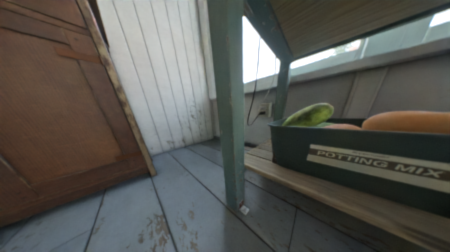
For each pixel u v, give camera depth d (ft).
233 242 0.703
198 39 2.566
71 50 0.852
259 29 0.786
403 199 0.435
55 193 0.927
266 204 0.980
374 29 0.874
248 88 1.973
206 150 2.493
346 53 1.203
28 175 0.827
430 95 0.919
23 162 0.803
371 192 0.494
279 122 0.989
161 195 1.144
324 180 0.622
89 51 0.920
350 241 0.682
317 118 0.714
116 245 0.713
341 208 0.469
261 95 2.020
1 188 0.751
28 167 0.821
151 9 1.827
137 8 1.699
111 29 1.544
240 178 0.833
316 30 0.826
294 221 0.829
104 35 1.304
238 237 0.730
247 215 0.883
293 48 1.054
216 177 1.425
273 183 1.260
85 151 1.019
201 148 2.653
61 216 0.945
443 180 0.353
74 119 0.939
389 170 0.425
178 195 1.134
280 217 0.855
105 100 1.041
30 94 0.776
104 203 1.067
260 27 0.768
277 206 0.954
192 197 1.099
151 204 1.031
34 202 0.860
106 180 1.175
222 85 0.577
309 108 0.763
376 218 0.400
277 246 0.673
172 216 0.901
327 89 1.359
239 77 0.578
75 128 0.951
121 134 1.176
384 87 1.065
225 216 0.882
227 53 0.492
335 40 0.957
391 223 0.379
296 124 0.830
